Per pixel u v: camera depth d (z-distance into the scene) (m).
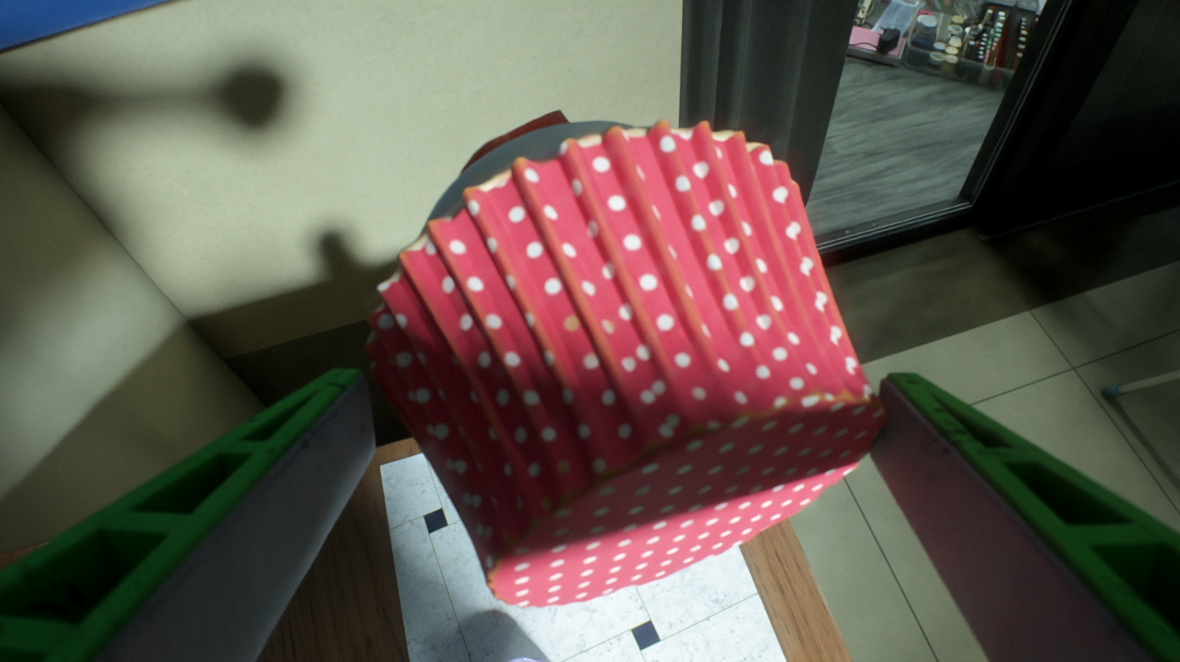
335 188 0.800
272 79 0.673
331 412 0.087
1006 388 1.243
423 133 0.777
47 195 0.643
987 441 0.079
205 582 0.059
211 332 0.921
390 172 0.805
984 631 0.066
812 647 0.352
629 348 0.075
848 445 0.091
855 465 0.101
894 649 1.016
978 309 1.343
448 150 0.805
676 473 0.075
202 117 0.681
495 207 0.083
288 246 0.846
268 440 0.078
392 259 0.915
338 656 0.365
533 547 0.078
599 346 0.074
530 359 0.078
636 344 0.075
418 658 0.362
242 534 0.065
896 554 1.095
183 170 0.720
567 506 0.072
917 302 1.360
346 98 0.714
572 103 0.803
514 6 0.689
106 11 0.480
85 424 0.613
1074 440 1.177
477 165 0.098
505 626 0.368
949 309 1.347
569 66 0.763
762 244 0.085
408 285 0.089
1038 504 0.063
